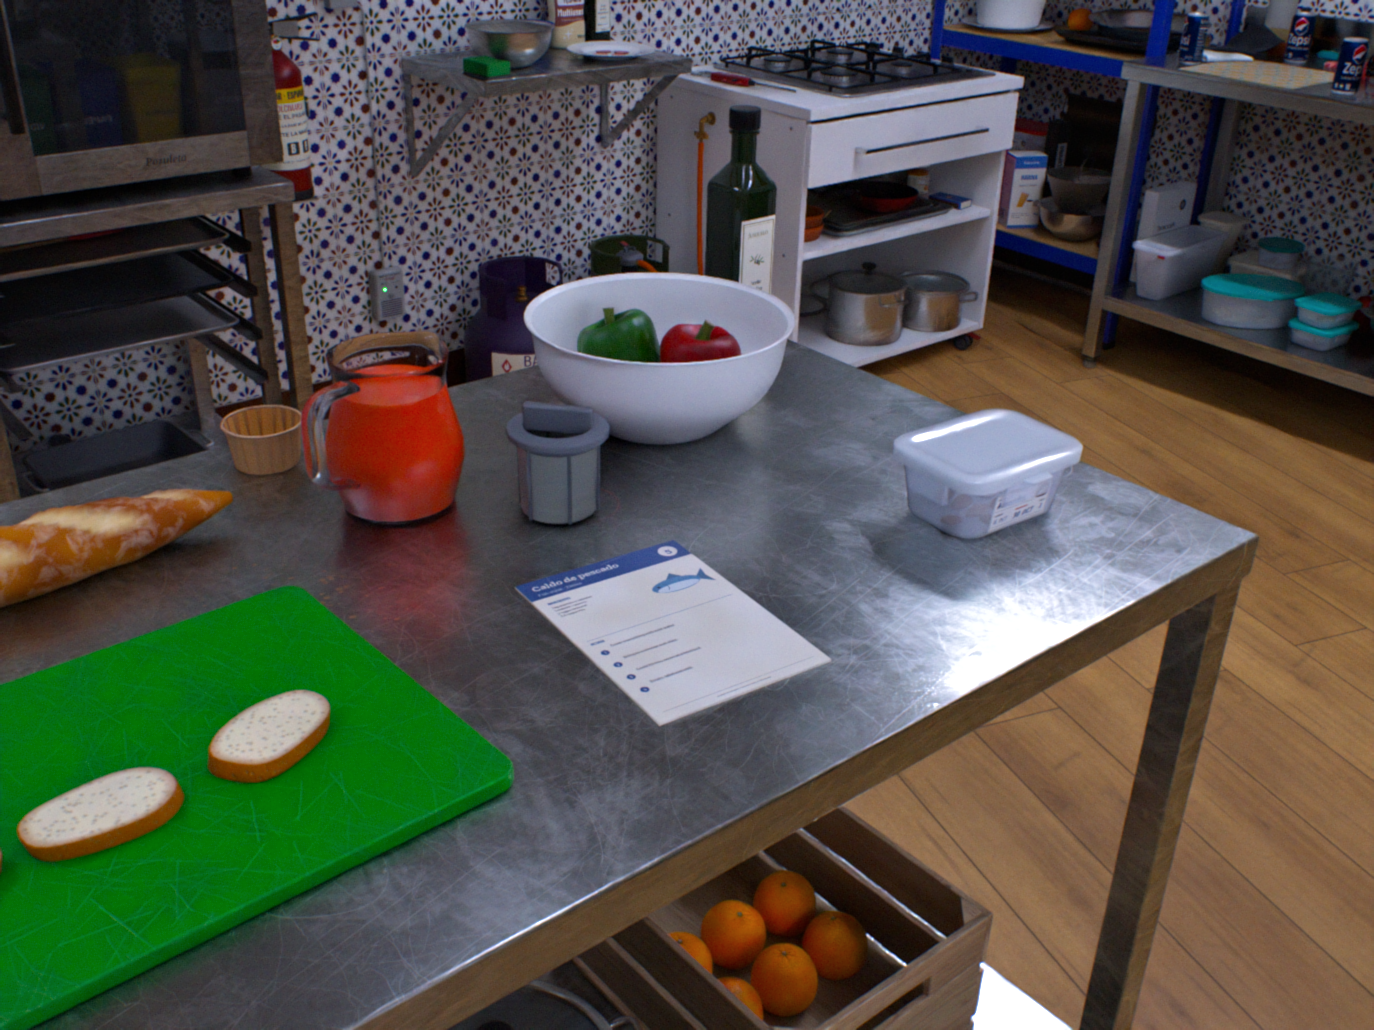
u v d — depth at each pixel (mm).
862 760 909
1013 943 1953
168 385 3119
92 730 883
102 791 812
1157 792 1302
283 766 849
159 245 2539
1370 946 1965
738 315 1413
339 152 3174
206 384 3015
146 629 1011
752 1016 1328
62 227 2248
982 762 2319
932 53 4282
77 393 2993
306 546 1128
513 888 783
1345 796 2264
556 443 1127
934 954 1406
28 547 1026
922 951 1559
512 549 1132
